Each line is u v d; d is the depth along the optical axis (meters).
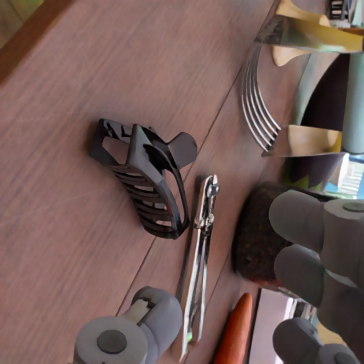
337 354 0.102
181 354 0.370
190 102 0.310
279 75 0.497
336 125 0.568
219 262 0.449
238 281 0.531
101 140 0.220
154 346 0.098
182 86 0.294
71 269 0.228
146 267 0.304
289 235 0.100
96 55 0.209
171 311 0.108
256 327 0.653
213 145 0.366
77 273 0.233
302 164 0.599
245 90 0.397
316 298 0.105
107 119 0.218
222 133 0.378
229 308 0.520
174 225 0.259
